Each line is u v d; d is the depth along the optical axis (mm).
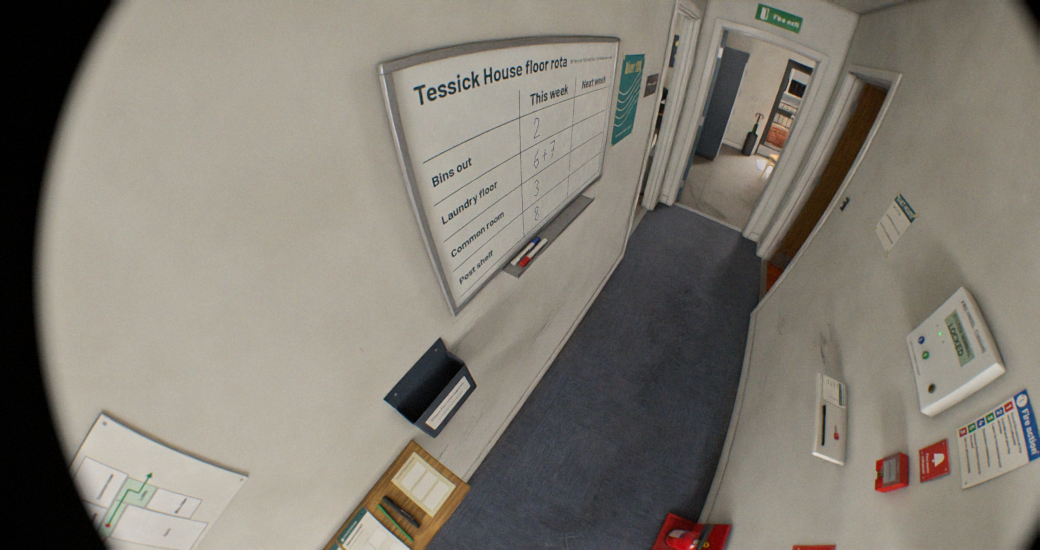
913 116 667
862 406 661
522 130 664
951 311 383
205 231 187
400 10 279
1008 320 215
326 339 413
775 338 1647
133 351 111
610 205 1658
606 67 870
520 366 1427
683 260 2727
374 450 619
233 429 257
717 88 3665
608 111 1048
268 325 303
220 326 230
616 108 1123
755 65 3959
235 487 249
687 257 2761
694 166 4248
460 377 761
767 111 4389
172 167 128
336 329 428
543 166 827
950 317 382
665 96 5256
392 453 698
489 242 756
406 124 393
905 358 549
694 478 1451
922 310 534
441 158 493
